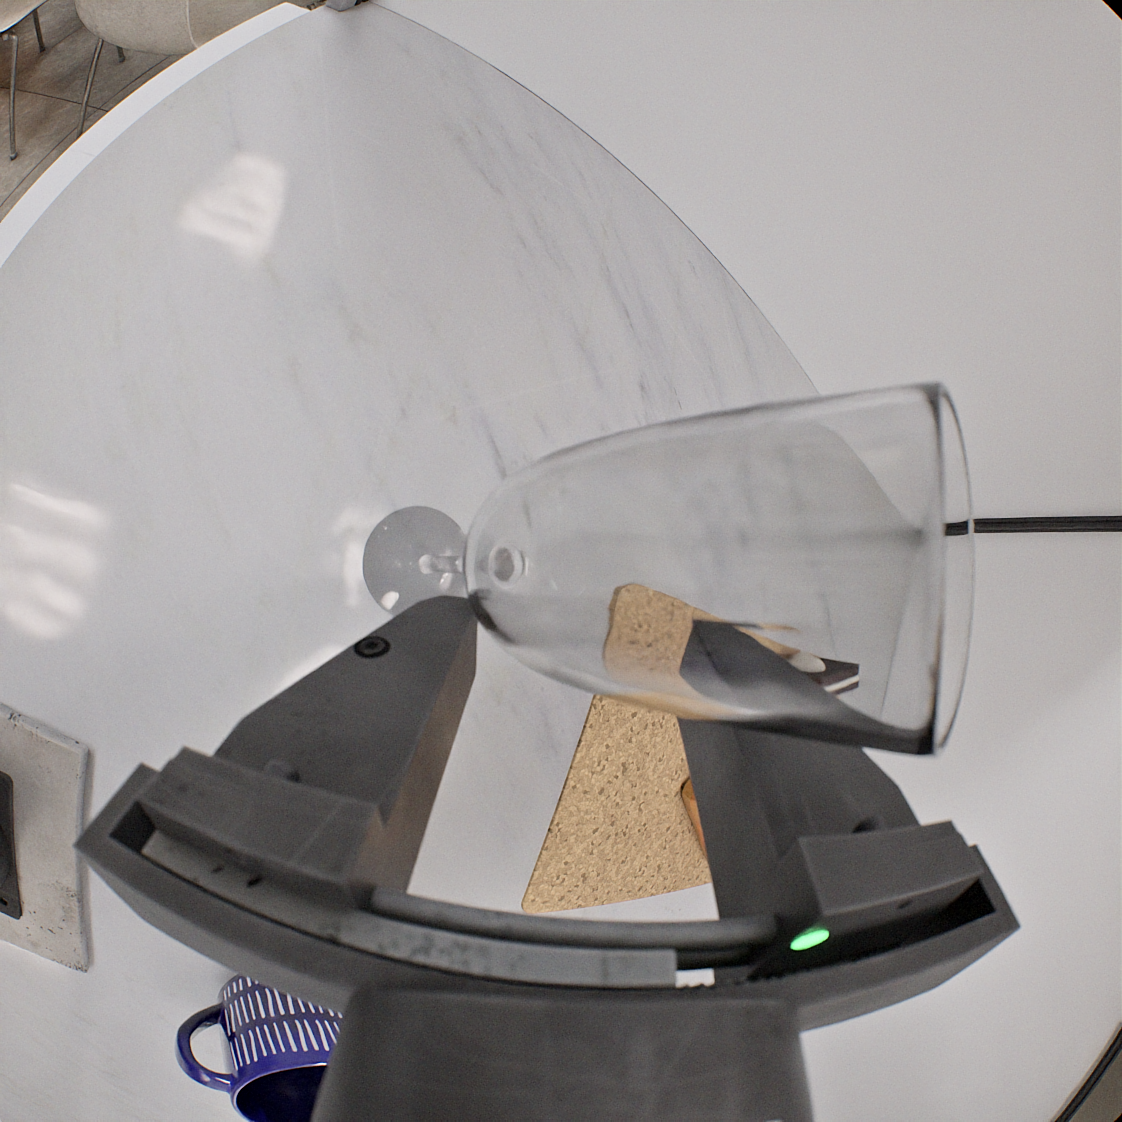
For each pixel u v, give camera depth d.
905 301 0.322
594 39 0.193
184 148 0.127
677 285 0.343
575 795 0.280
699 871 0.371
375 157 0.194
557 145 0.270
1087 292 0.170
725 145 0.258
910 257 0.275
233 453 0.171
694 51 0.183
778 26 0.138
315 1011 0.135
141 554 0.148
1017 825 0.369
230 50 0.120
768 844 0.059
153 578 0.151
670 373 0.333
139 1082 0.081
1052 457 0.364
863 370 0.437
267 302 0.173
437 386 0.227
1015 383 0.318
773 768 0.073
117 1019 0.094
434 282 0.223
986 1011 0.240
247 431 0.174
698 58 0.188
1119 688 0.301
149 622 0.150
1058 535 0.449
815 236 0.309
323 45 0.154
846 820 0.061
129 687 0.143
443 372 0.229
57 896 0.095
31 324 0.100
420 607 0.113
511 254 0.250
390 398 0.213
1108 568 0.359
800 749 0.078
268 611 0.182
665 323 0.332
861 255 0.302
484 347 0.242
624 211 0.309
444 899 0.228
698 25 0.160
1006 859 0.358
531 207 0.258
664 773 0.331
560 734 0.276
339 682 0.083
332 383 0.196
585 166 0.286
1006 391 0.336
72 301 0.113
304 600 0.192
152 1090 0.084
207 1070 0.078
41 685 0.115
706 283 0.369
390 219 0.204
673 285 0.340
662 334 0.329
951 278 0.267
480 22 0.188
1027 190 0.142
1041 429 0.343
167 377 0.149
